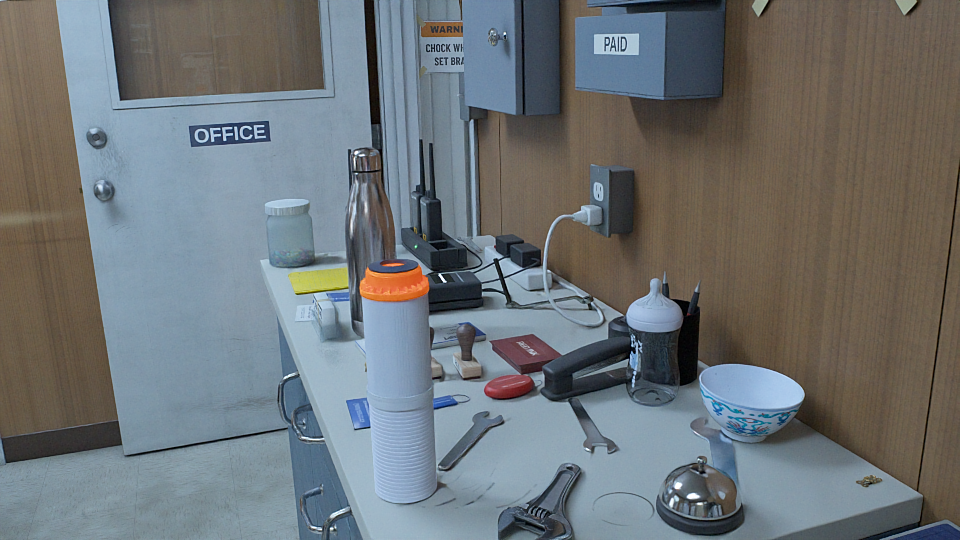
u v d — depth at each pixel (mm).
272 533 2434
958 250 778
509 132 1842
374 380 834
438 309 1462
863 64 863
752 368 1025
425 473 863
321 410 1088
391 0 2847
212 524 2485
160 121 2675
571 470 902
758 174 1049
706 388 957
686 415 1044
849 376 936
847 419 946
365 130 2918
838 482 877
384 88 2924
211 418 2973
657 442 978
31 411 2863
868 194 878
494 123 1923
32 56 2601
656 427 1015
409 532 812
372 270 812
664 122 1242
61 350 2848
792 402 980
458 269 1719
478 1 1668
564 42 1530
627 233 1389
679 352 1117
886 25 828
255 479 2741
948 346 801
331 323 1336
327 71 2819
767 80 1011
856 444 936
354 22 2815
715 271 1162
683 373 1126
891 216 852
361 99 2887
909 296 841
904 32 808
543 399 1103
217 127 2742
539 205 1729
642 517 826
